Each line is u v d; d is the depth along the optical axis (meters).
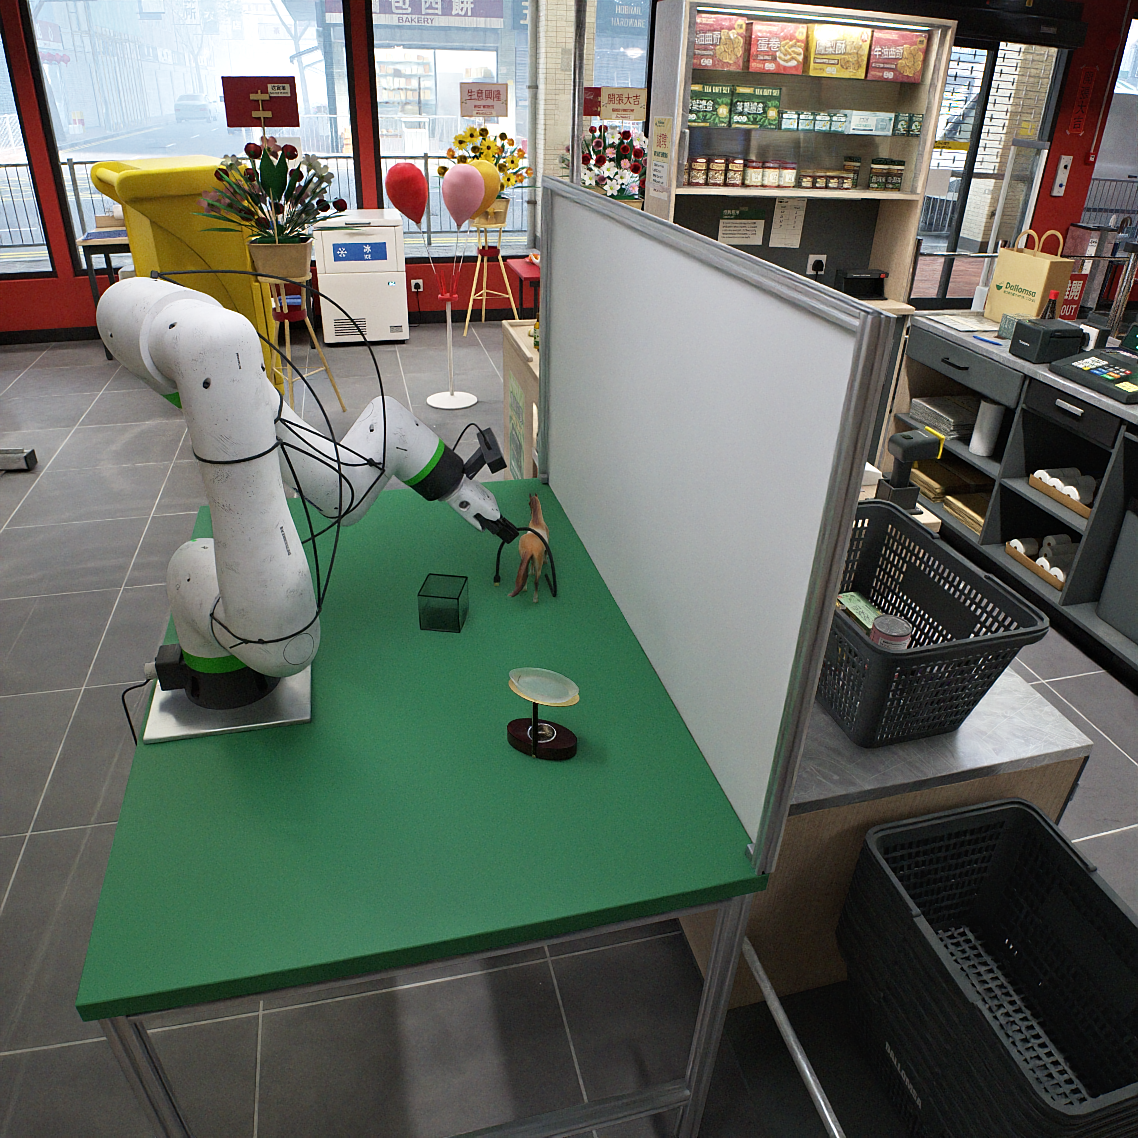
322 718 1.332
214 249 4.426
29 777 2.237
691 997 1.758
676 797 1.208
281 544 1.088
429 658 1.481
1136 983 1.213
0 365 5.472
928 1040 1.219
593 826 1.155
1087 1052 1.278
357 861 1.089
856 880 1.399
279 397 1.238
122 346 1.012
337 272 5.681
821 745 1.460
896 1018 1.310
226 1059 1.601
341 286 5.733
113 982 0.920
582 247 1.631
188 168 4.175
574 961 1.827
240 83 3.733
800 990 1.645
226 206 4.003
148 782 1.195
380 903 1.033
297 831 1.129
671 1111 1.549
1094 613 2.922
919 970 1.231
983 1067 1.096
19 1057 1.573
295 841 1.113
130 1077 0.992
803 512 0.919
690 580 1.265
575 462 1.857
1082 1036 1.290
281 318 4.289
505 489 2.100
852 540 1.748
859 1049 1.543
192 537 1.838
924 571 1.624
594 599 1.666
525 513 1.987
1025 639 1.330
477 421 4.720
